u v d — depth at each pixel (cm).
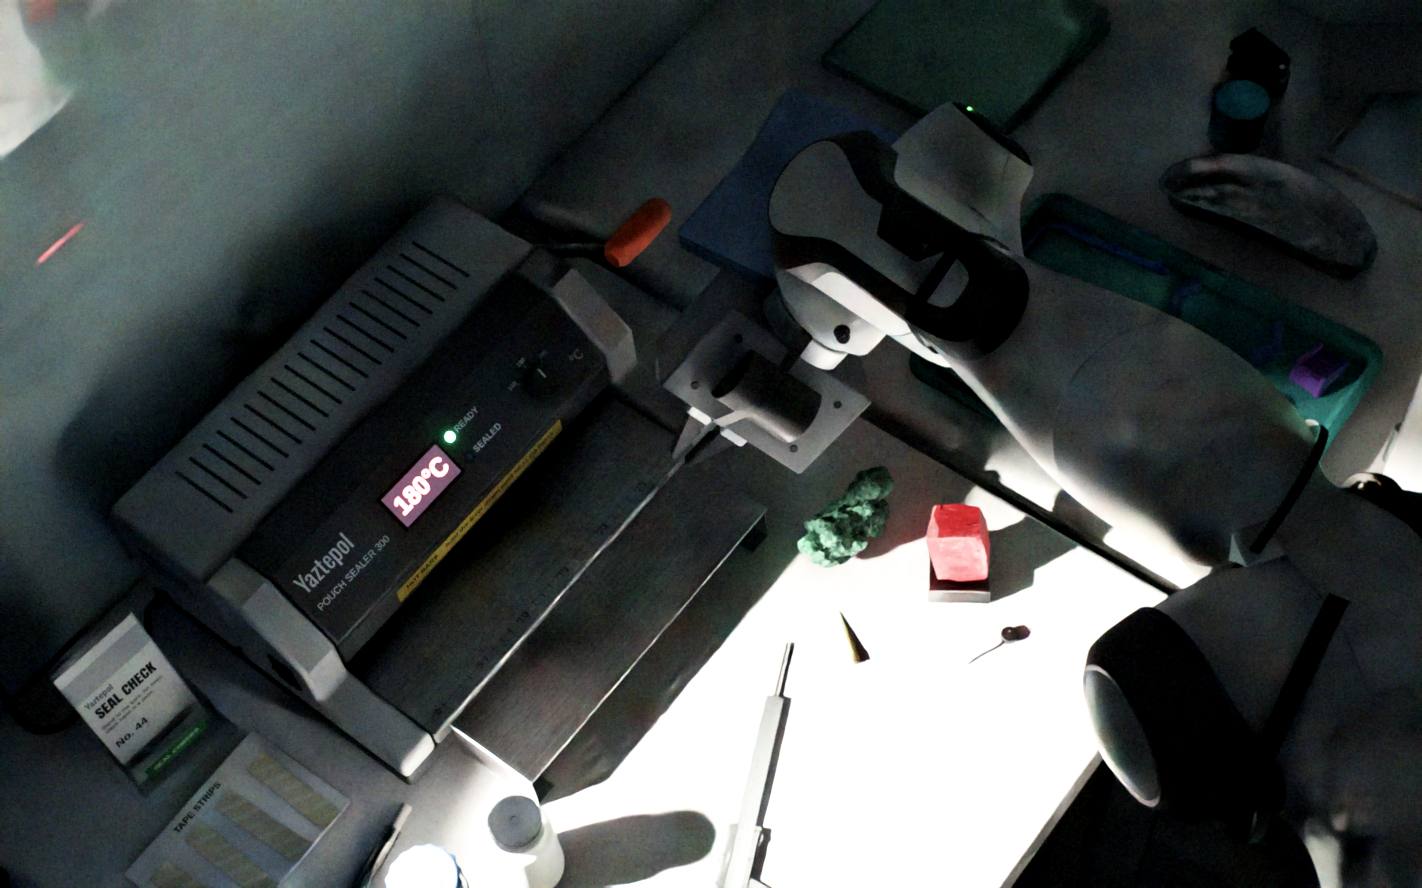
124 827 155.6
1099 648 94.9
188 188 149.2
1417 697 92.6
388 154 167.3
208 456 155.9
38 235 139.0
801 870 148.7
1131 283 175.2
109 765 158.6
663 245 182.8
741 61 194.6
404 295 163.0
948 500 165.2
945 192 123.1
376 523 153.4
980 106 186.2
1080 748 152.1
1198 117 185.5
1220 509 93.9
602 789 153.7
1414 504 95.1
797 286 134.0
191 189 149.5
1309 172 180.7
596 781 154.1
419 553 154.6
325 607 150.9
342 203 165.6
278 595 149.5
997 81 187.8
